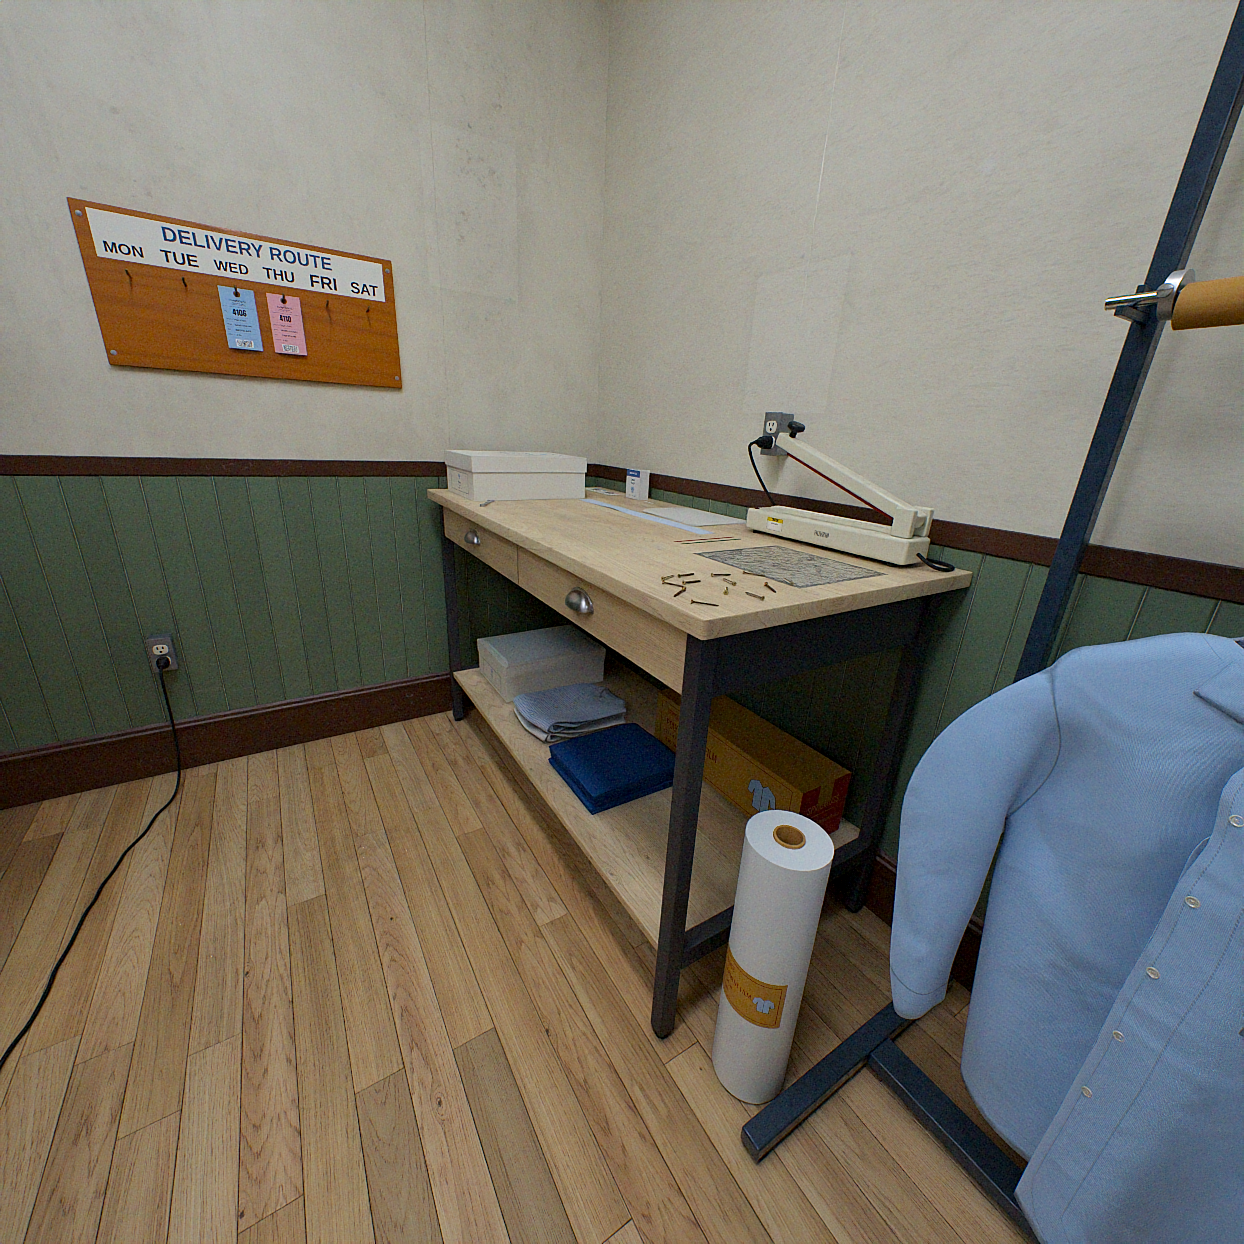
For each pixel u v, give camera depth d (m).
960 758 0.711
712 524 1.476
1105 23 0.839
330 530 1.835
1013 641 1.054
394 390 1.811
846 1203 0.874
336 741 2.013
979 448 1.060
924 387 1.130
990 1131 0.975
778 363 1.430
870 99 1.143
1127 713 0.576
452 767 1.898
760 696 1.654
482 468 1.675
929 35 1.037
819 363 1.328
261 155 1.477
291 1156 0.895
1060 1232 0.658
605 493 2.049
